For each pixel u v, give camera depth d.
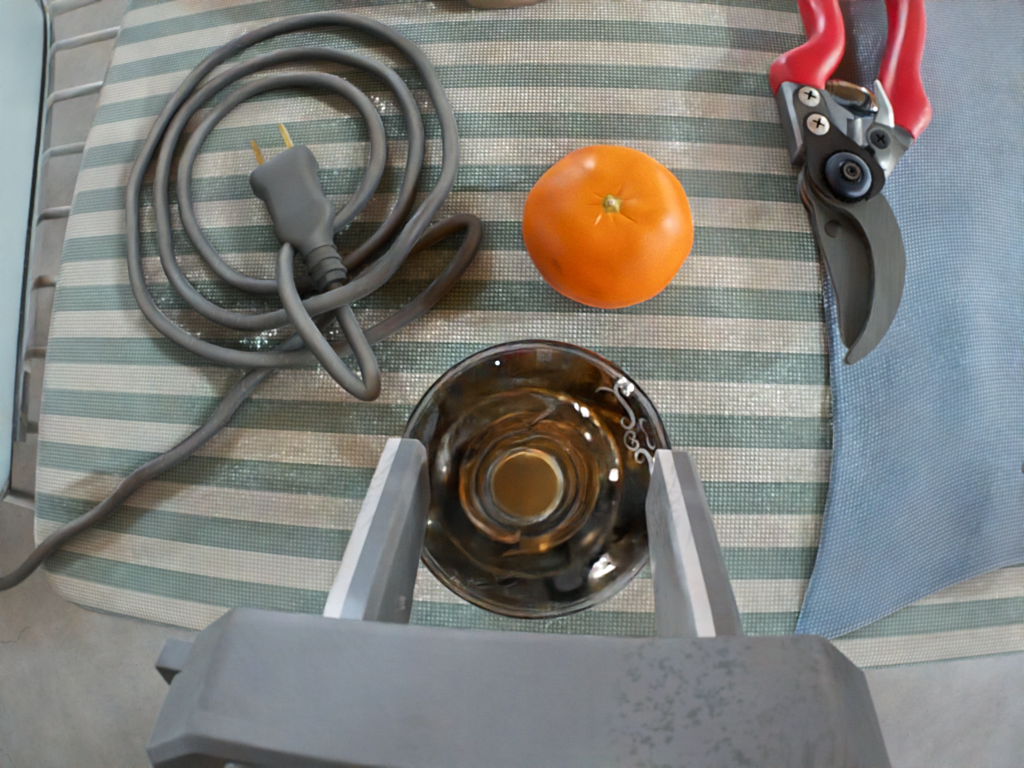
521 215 0.218
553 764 0.072
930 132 0.210
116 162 0.236
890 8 0.208
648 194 0.178
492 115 0.224
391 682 0.081
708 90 0.219
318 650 0.084
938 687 0.968
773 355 0.205
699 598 0.106
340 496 0.211
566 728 0.076
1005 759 0.933
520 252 0.216
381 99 0.228
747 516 0.200
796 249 0.209
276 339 0.219
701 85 0.219
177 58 0.240
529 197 0.192
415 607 0.204
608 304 0.194
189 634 1.088
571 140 0.220
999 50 0.212
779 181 0.213
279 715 0.075
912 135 0.196
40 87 0.257
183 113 0.230
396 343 0.216
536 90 0.224
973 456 0.194
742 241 0.211
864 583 0.191
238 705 0.076
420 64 0.223
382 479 0.134
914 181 0.208
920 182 0.208
